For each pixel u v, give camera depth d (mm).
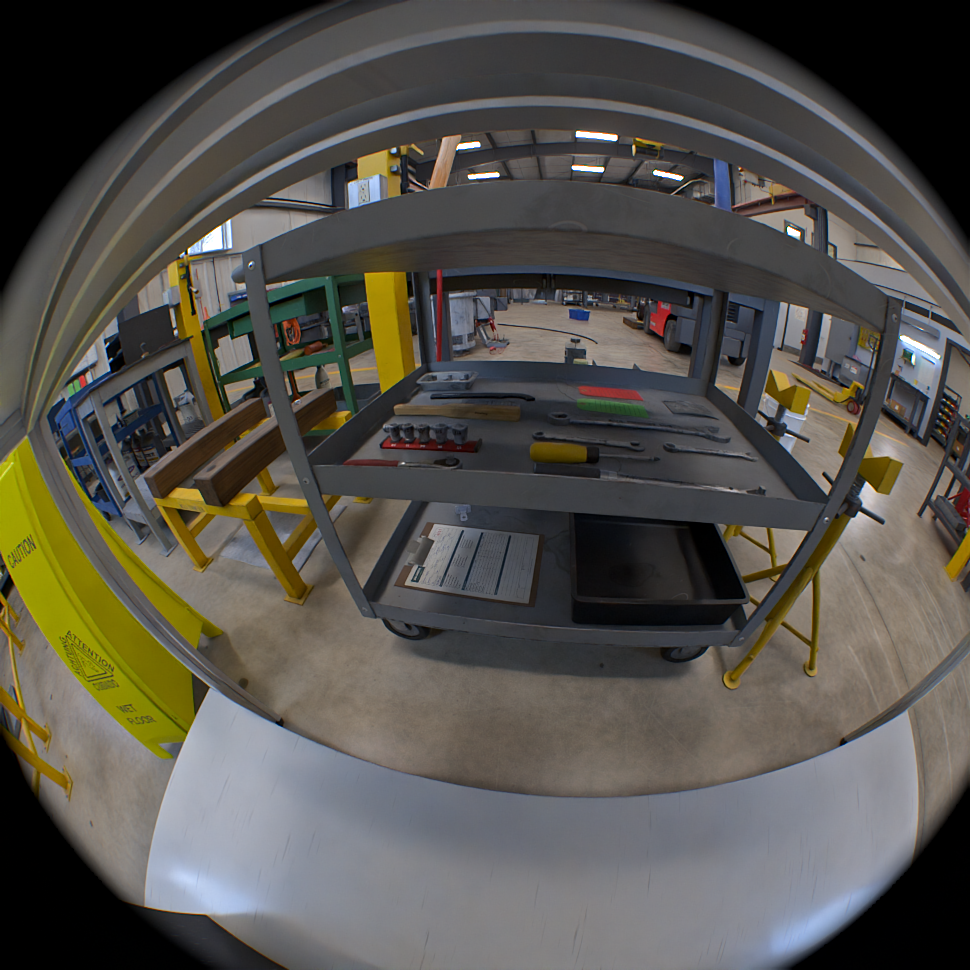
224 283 3512
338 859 244
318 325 3854
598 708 645
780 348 7381
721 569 657
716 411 726
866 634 614
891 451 1884
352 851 259
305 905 161
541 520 905
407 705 662
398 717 637
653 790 475
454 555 804
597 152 6989
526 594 707
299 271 279
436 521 913
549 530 872
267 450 793
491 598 701
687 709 609
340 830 283
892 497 1220
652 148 4011
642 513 404
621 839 277
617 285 920
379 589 727
